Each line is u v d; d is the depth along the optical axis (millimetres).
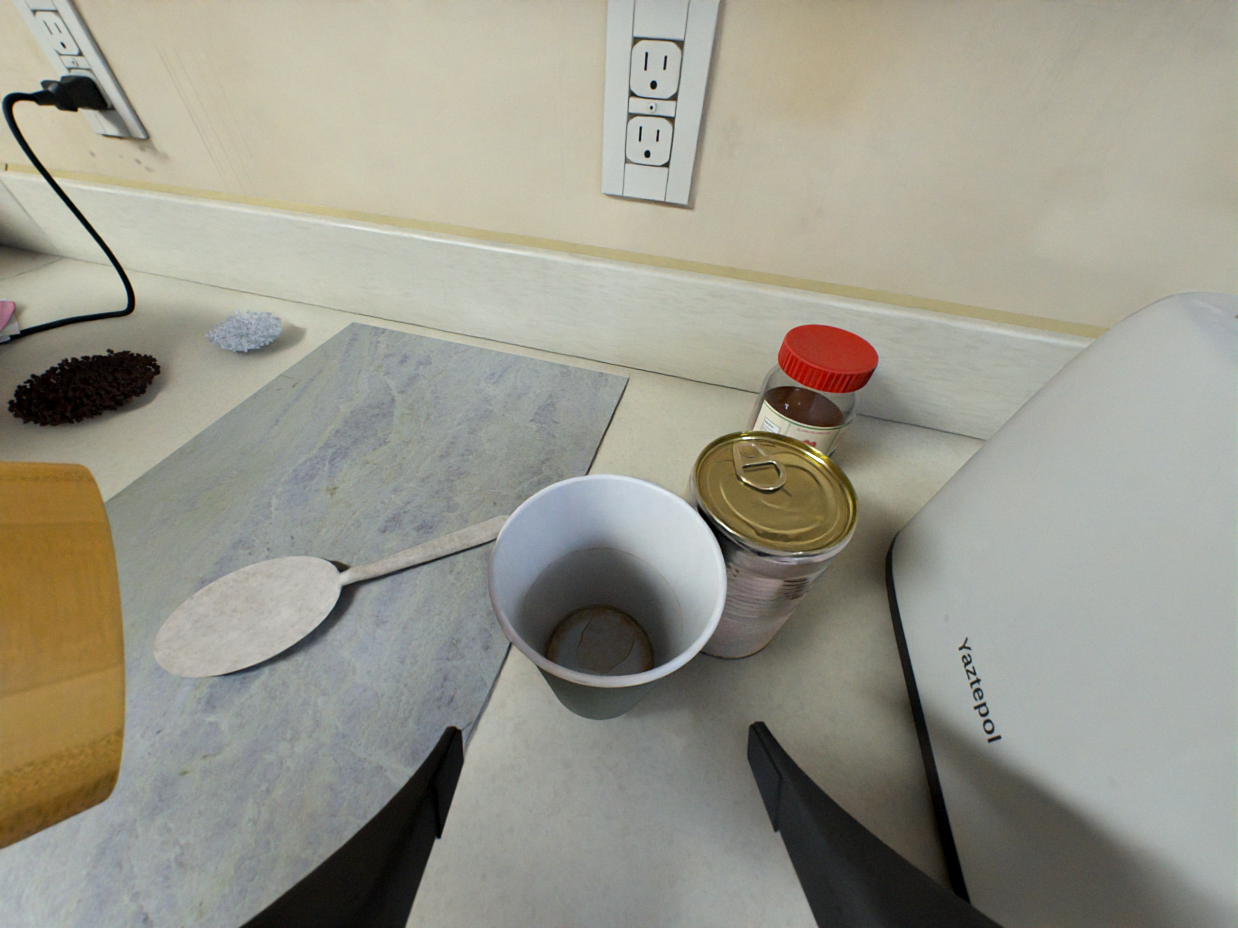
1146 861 120
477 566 284
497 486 331
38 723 67
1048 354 325
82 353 433
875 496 340
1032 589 173
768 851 194
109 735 75
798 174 309
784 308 358
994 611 189
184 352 440
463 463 346
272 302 514
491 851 191
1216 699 113
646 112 305
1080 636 151
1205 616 119
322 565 274
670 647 212
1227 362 131
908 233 314
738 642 234
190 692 228
